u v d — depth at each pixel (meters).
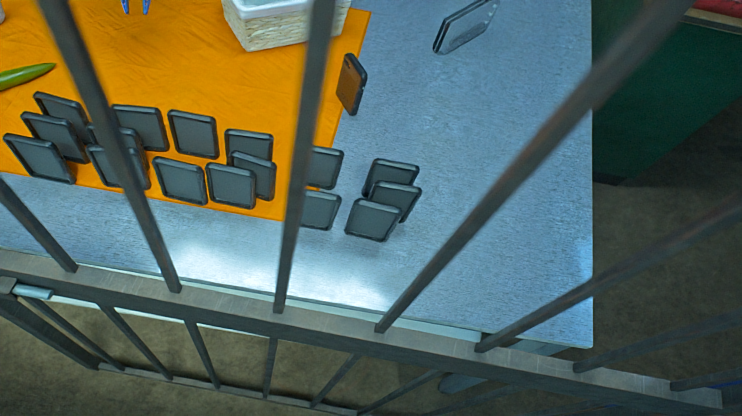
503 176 0.366
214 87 1.227
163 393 1.669
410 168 1.016
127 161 0.434
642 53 0.249
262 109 1.215
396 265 1.076
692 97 1.765
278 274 0.604
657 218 2.236
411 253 1.093
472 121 1.280
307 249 1.067
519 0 1.513
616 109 1.873
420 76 1.327
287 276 0.605
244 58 1.280
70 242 1.011
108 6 1.301
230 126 1.182
